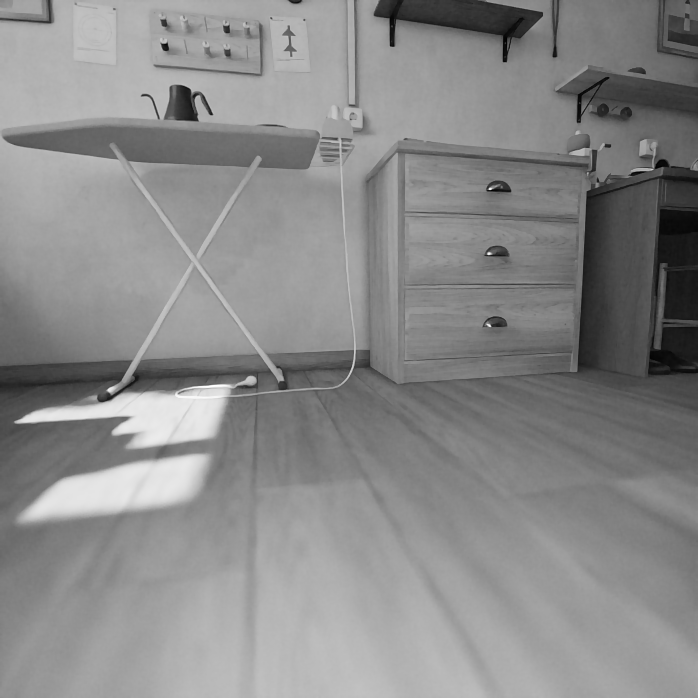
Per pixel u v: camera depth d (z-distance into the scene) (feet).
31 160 4.752
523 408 3.678
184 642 1.213
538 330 5.105
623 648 1.159
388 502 2.047
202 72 5.047
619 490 2.118
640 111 6.534
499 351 5.016
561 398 4.001
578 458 2.541
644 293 4.824
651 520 1.823
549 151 6.252
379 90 5.562
